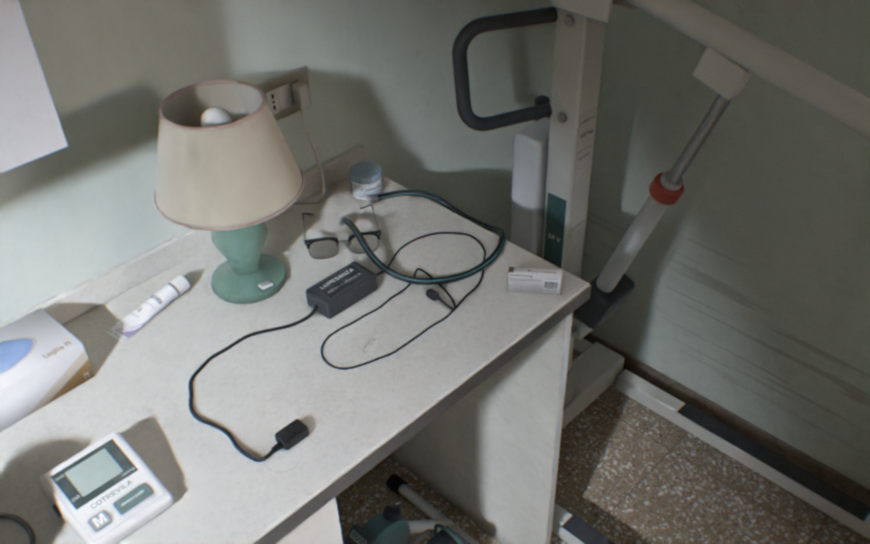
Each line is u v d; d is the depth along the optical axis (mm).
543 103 1908
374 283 1441
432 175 1967
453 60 1600
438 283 1456
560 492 2217
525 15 1589
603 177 2255
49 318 1313
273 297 1450
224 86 1338
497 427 1858
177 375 1309
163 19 1320
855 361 1974
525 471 1862
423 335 1368
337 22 1571
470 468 2031
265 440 1205
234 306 1434
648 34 1953
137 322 1393
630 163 2168
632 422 2397
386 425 1222
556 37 1632
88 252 1402
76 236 1373
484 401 1845
